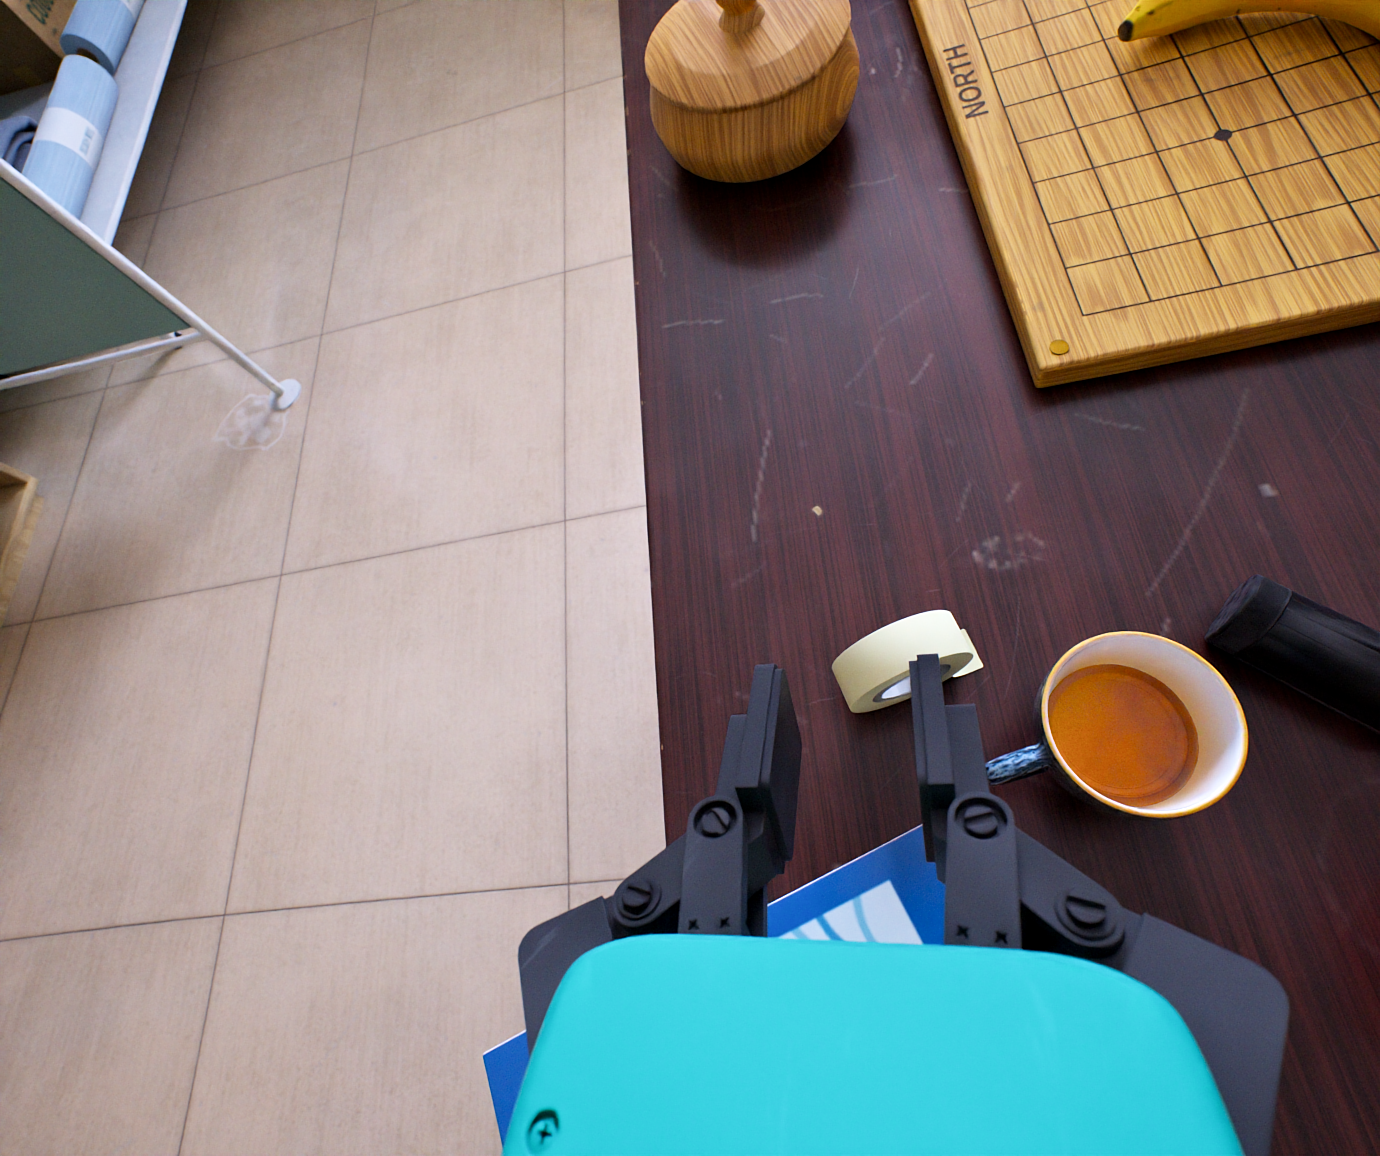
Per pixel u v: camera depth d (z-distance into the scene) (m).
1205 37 0.400
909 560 0.345
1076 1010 0.100
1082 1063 0.094
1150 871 0.276
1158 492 0.330
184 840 1.218
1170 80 0.395
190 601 1.416
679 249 0.454
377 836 1.143
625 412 1.346
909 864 0.275
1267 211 0.351
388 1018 1.034
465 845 1.105
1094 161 0.386
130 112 1.756
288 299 1.700
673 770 0.332
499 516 1.322
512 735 1.156
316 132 1.941
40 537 1.581
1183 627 0.306
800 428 0.385
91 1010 1.142
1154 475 0.333
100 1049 1.115
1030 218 0.381
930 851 0.155
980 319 0.386
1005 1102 0.092
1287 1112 0.244
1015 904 0.120
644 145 0.500
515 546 1.290
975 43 0.439
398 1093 0.994
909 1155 0.089
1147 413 0.345
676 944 0.122
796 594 0.351
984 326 0.384
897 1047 0.100
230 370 1.651
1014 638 0.320
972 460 0.356
